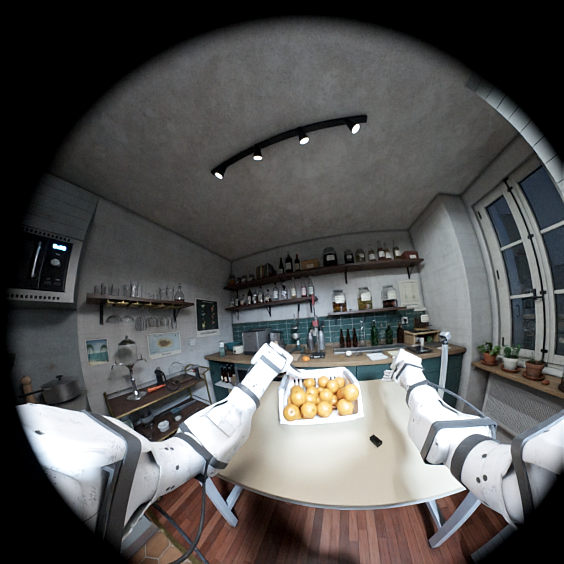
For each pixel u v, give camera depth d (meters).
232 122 0.312
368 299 1.294
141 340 0.733
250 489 0.223
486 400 0.534
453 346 0.817
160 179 0.457
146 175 0.381
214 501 0.288
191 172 0.513
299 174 0.717
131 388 0.581
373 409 0.534
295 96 0.236
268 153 0.534
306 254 1.677
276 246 1.756
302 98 0.247
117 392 0.474
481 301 0.635
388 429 0.391
